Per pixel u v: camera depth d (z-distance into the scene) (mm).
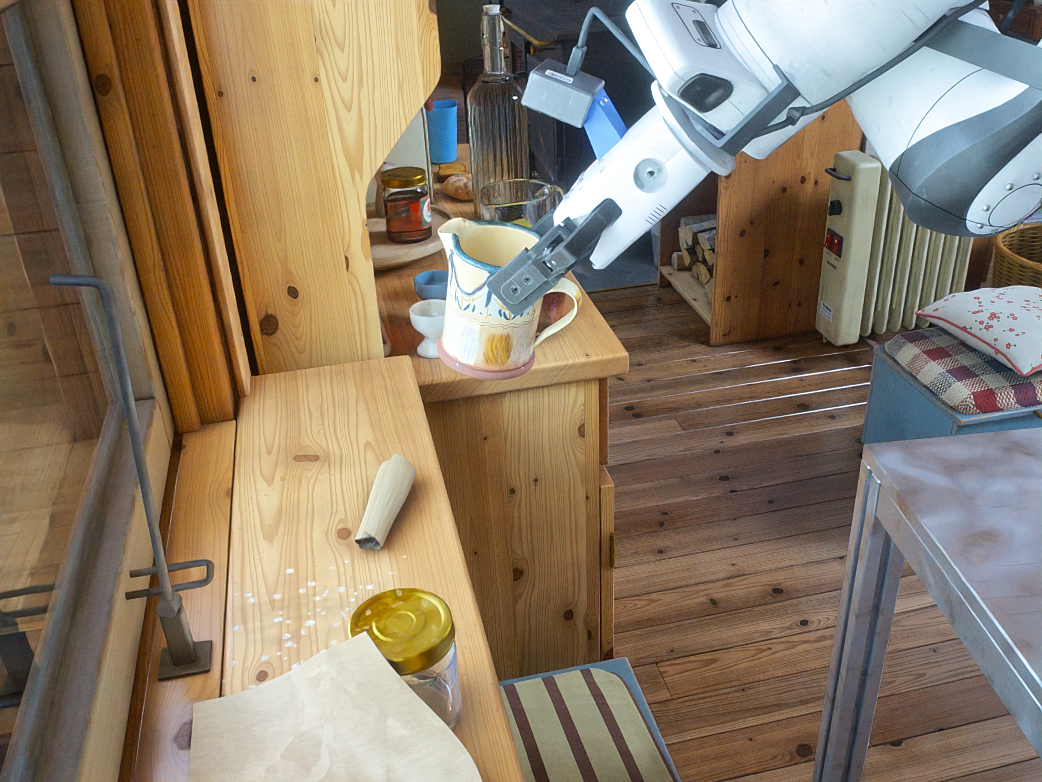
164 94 757
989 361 1979
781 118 571
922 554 817
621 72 3291
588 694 1138
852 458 2405
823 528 2173
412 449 837
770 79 555
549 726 1094
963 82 551
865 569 939
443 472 1122
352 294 996
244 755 559
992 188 547
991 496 835
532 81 615
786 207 2785
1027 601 721
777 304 2932
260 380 958
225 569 709
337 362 1028
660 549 2137
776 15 546
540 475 1153
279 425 882
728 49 558
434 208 1436
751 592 2003
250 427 881
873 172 2513
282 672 617
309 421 886
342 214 955
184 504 782
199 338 851
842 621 1005
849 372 2780
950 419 1920
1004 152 534
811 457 2417
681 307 3206
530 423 1116
